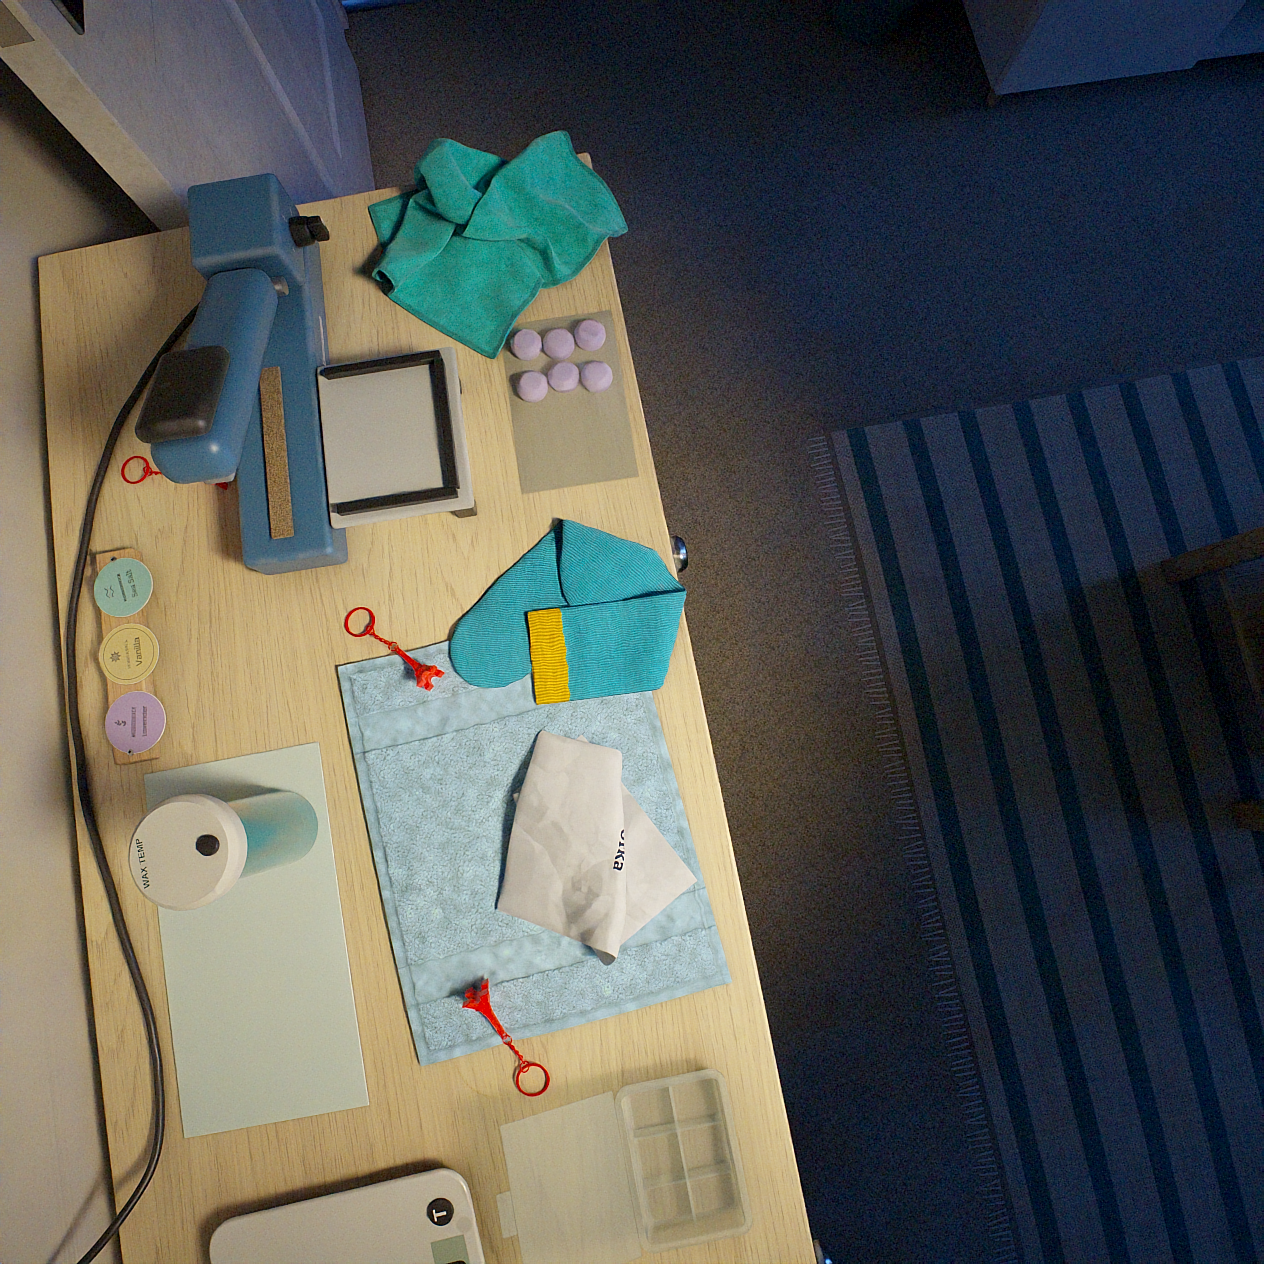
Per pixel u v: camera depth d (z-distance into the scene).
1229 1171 1.245
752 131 1.548
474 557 0.613
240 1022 0.558
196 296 0.648
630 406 0.632
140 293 0.649
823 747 1.358
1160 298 1.490
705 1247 0.535
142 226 0.882
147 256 0.655
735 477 1.435
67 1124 0.537
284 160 0.983
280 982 0.562
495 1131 0.548
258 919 0.569
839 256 1.504
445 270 0.647
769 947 1.307
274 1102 0.549
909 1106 1.267
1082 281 1.496
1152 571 1.403
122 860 0.577
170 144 0.666
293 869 0.574
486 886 0.570
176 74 0.708
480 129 1.550
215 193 0.560
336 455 0.578
